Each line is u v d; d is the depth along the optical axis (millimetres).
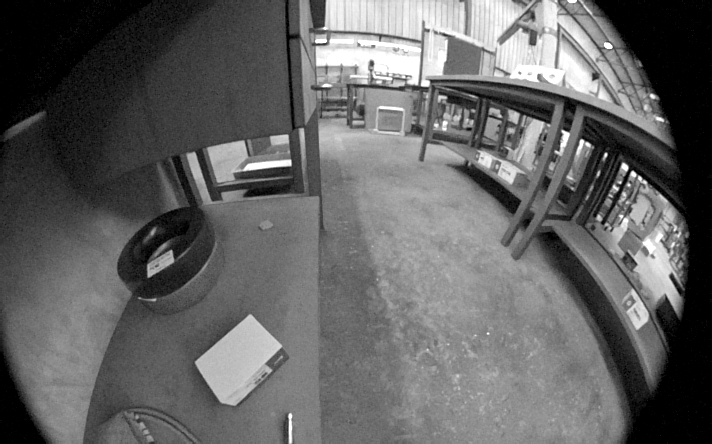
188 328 354
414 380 428
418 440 306
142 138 178
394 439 316
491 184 1412
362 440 321
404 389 413
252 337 296
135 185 456
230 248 556
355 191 1189
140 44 90
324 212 1015
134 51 92
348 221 954
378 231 896
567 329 423
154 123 170
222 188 930
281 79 170
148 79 128
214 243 459
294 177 924
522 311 534
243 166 1074
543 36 813
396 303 616
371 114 2430
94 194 289
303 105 198
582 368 284
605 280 324
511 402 317
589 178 523
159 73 128
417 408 370
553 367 343
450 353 472
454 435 296
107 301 326
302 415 251
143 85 130
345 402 397
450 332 523
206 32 113
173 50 115
